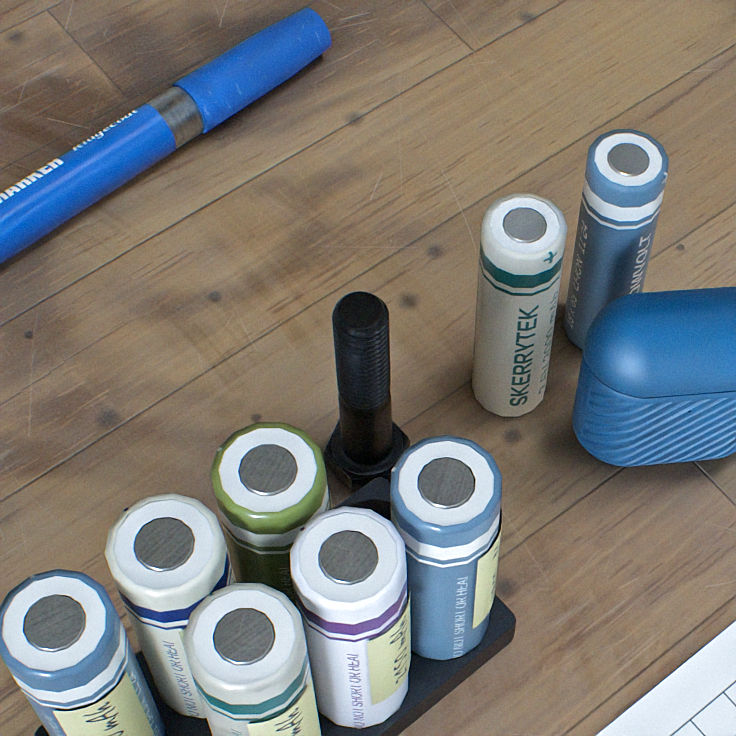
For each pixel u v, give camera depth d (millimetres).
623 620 364
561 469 381
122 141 396
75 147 394
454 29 444
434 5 448
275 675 274
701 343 338
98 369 380
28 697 283
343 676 310
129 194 405
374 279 401
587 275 371
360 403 343
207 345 386
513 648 358
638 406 348
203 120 409
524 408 384
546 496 377
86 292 390
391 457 368
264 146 417
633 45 449
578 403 363
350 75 432
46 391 375
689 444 367
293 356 387
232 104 412
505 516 373
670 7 458
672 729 352
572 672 357
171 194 406
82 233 398
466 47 441
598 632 362
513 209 335
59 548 357
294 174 414
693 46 451
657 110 438
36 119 413
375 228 408
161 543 283
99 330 385
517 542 370
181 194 407
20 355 379
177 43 431
